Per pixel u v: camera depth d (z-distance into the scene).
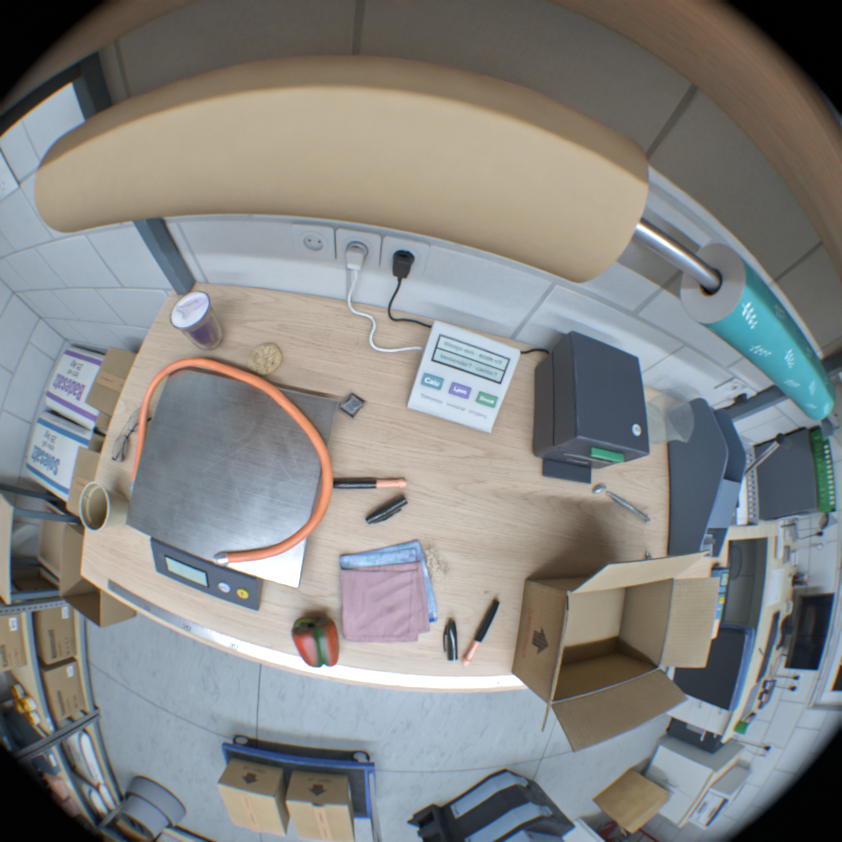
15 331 0.612
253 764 0.715
